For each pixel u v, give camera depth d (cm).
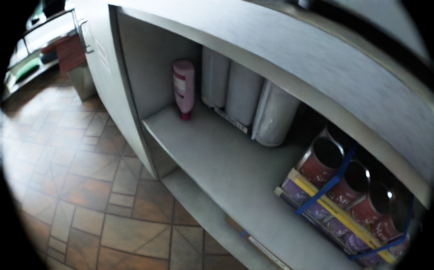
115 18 33.2
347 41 6.5
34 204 69.6
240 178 47.6
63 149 99.4
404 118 5.6
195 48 56.2
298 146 55.9
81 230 70.0
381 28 6.2
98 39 47.9
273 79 15.5
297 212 41.1
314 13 9.3
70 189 83.2
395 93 5.6
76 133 109.4
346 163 29.8
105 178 92.2
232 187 45.8
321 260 33.6
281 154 53.5
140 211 83.8
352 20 12.7
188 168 48.2
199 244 76.9
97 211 79.1
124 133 92.4
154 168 80.0
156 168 79.2
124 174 95.7
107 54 45.8
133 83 47.5
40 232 60.4
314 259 33.9
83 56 107.9
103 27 38.1
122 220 79.0
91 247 65.8
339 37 6.7
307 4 10.0
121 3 19.4
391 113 6.1
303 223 40.2
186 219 84.4
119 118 81.0
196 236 79.4
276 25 8.4
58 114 119.2
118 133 113.6
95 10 38.1
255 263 64.5
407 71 6.3
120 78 45.1
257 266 63.6
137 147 78.4
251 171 49.2
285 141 56.8
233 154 52.3
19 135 98.7
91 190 85.9
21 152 89.4
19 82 124.2
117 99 62.5
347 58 6.7
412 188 9.0
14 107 119.3
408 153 5.9
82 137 107.9
